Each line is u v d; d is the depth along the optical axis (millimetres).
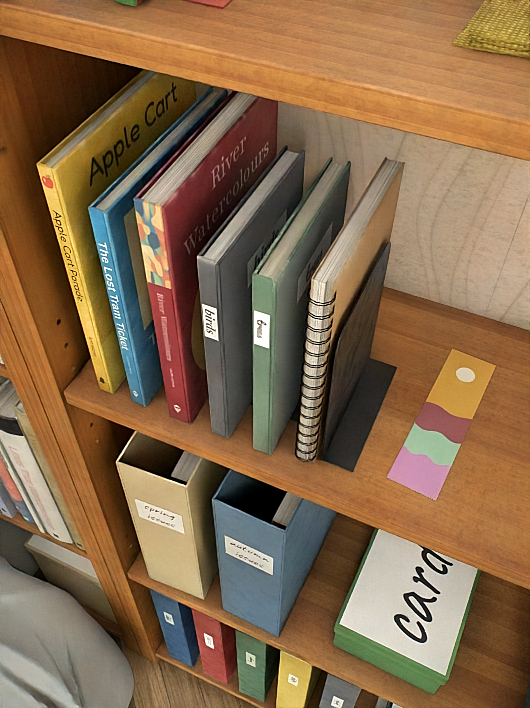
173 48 335
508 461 605
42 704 958
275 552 728
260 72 324
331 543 1007
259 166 580
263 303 467
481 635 923
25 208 519
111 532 879
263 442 596
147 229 464
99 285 563
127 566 974
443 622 857
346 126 654
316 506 813
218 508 716
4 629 931
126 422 642
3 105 464
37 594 968
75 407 688
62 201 481
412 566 904
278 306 470
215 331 512
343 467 599
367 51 326
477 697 873
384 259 561
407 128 313
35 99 497
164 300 512
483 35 326
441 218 681
